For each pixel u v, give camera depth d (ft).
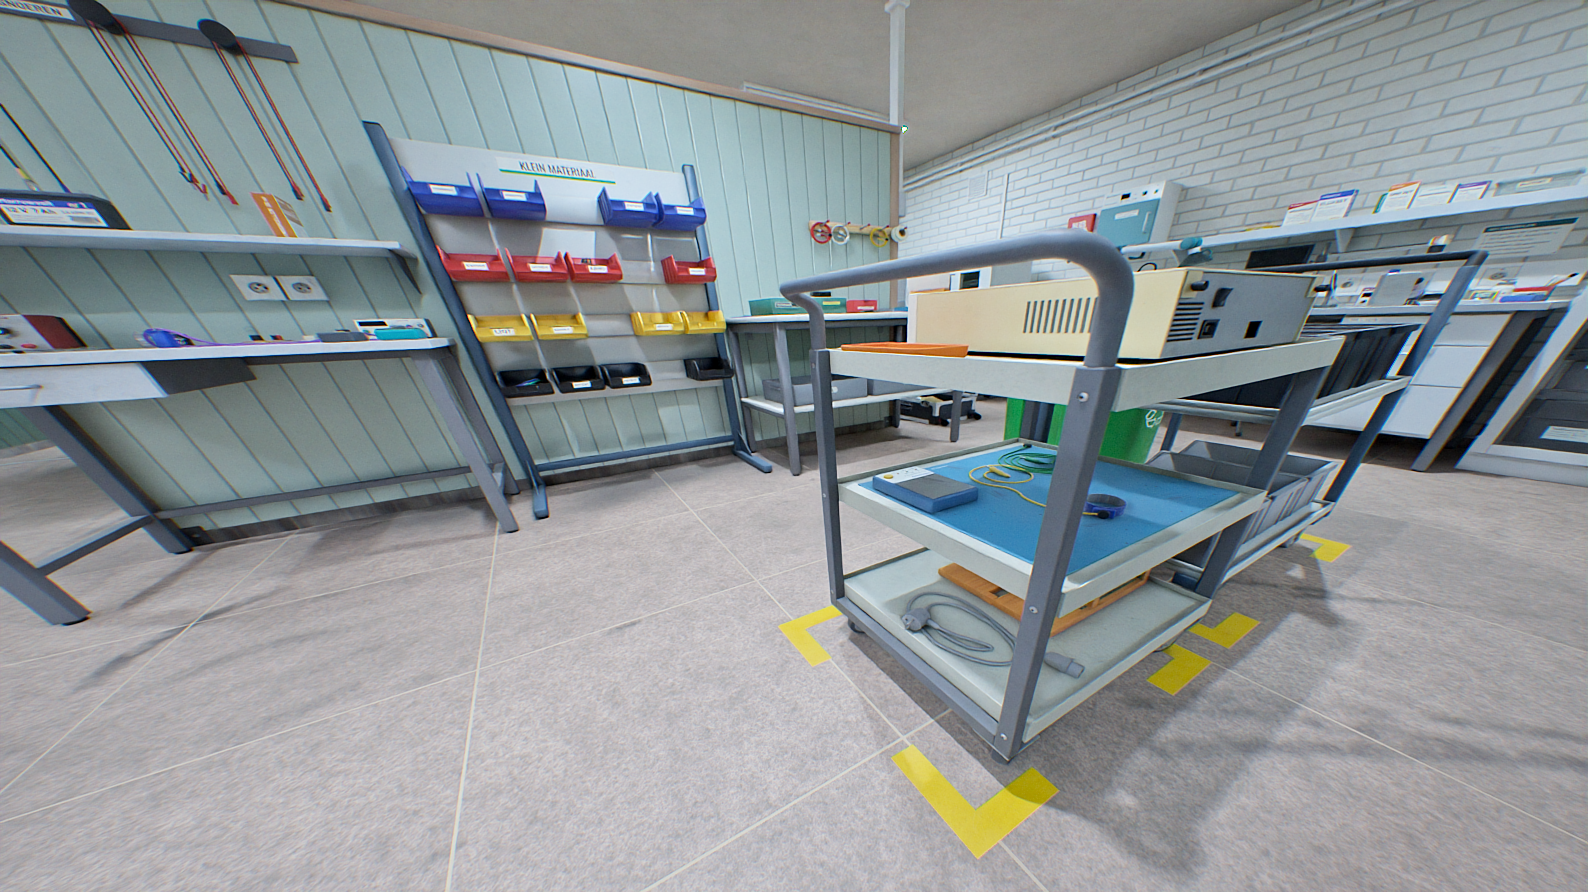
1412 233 6.632
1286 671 2.775
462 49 4.485
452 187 4.173
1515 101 5.682
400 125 4.483
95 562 4.674
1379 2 6.242
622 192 5.356
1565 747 2.250
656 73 5.265
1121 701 2.600
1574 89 5.364
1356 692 2.609
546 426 6.229
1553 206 5.699
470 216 4.781
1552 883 1.729
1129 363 1.555
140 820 2.126
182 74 3.777
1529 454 5.498
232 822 2.104
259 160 4.146
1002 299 1.827
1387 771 2.163
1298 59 6.969
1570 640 2.951
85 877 1.905
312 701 2.790
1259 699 2.583
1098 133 9.428
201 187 4.048
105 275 3.983
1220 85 7.748
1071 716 2.514
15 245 3.685
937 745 2.369
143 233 3.574
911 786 2.166
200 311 4.327
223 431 4.721
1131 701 2.598
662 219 5.210
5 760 2.459
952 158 12.390
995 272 10.642
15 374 3.000
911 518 2.124
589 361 5.906
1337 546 4.192
